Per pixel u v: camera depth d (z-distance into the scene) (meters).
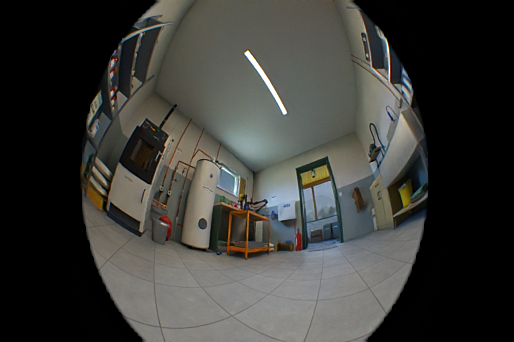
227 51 1.147
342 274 0.389
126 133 0.770
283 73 1.472
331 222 3.647
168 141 1.111
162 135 1.028
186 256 0.857
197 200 1.589
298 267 0.894
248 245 1.616
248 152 3.413
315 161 2.792
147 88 0.926
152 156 0.855
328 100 1.678
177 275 0.393
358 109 1.398
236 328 0.160
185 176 1.988
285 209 2.758
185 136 2.123
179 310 0.144
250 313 0.257
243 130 2.703
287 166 3.443
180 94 1.669
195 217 1.473
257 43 1.048
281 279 0.644
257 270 0.911
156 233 0.785
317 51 0.932
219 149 2.931
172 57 0.897
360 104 1.220
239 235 2.424
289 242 2.314
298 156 3.277
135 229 0.521
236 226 2.598
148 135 0.803
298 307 0.260
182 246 1.240
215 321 0.172
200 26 0.610
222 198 2.210
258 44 1.063
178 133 1.959
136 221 0.555
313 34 0.687
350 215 1.671
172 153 1.785
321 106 1.856
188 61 1.120
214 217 2.024
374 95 0.603
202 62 1.229
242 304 0.322
